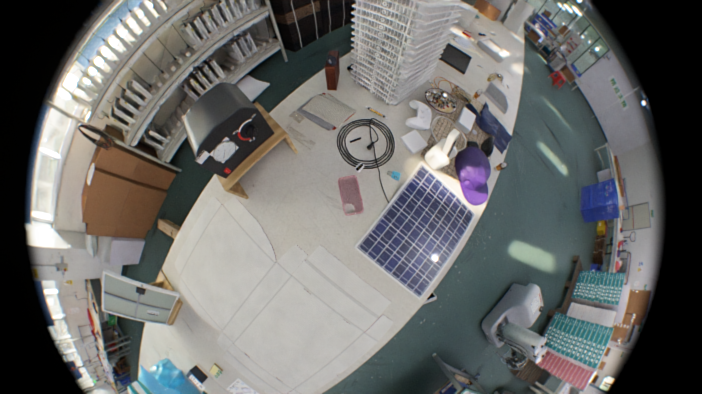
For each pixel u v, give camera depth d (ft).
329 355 1.933
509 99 2.593
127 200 3.003
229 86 1.293
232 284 2.082
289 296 2.068
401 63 1.608
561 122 5.416
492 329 3.426
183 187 4.775
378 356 3.990
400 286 2.089
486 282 4.246
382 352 4.010
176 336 1.884
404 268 2.073
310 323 2.012
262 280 2.098
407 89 2.164
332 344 1.963
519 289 3.657
